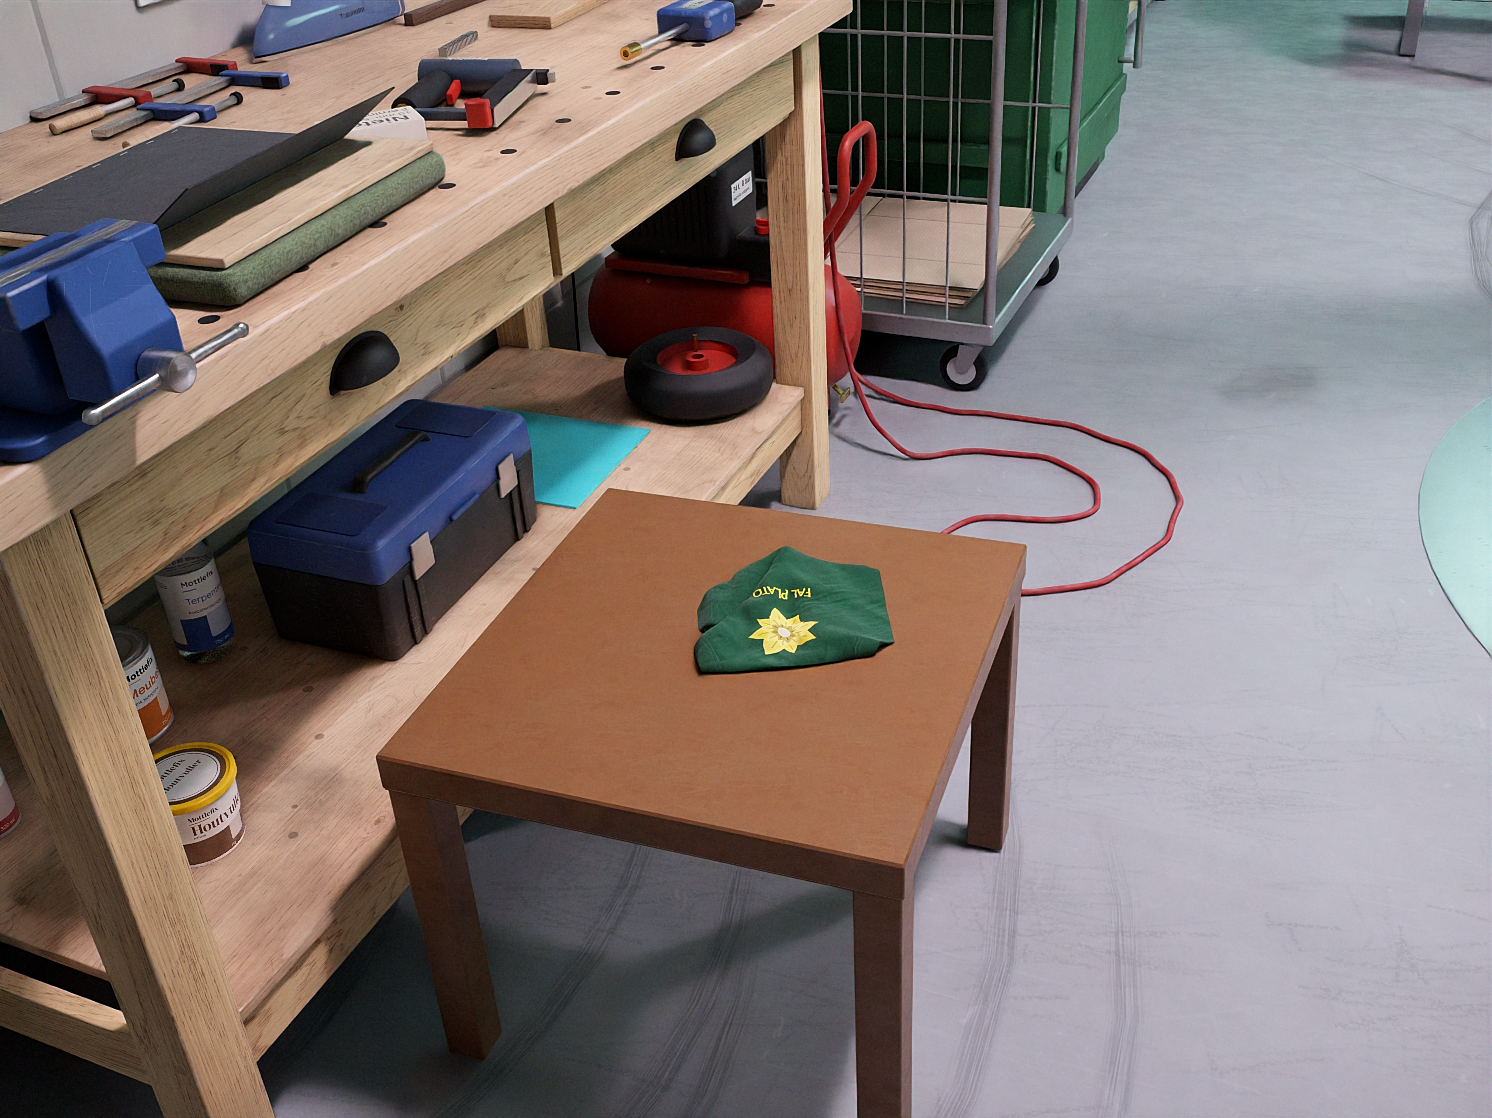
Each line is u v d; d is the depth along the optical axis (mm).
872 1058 1466
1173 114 4687
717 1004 1764
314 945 1581
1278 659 2274
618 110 1744
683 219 2782
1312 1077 1634
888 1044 1447
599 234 1844
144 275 1068
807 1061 1687
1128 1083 1639
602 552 1786
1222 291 3481
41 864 1667
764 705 1517
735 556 1762
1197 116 4656
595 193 1817
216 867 1648
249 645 2013
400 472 2026
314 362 1397
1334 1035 1679
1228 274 3566
